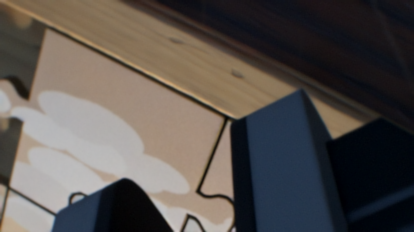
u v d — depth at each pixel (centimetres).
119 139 26.4
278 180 5.3
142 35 24.2
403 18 21.6
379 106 23.1
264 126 6.0
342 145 6.0
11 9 26.6
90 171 27.5
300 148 5.5
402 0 21.3
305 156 5.3
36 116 27.5
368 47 22.4
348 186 5.5
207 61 23.7
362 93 23.1
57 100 26.8
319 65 23.3
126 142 26.3
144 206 7.0
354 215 5.3
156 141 25.8
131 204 6.7
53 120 27.2
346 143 5.9
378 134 5.8
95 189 27.8
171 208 26.8
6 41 27.3
